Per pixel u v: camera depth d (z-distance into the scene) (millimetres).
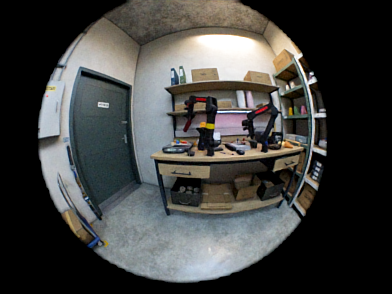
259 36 579
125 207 907
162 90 1341
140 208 958
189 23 834
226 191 985
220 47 968
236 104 1079
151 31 960
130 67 1280
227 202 784
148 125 1482
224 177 1242
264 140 533
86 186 547
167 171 753
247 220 568
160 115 1400
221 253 268
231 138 1138
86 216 337
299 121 591
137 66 1427
